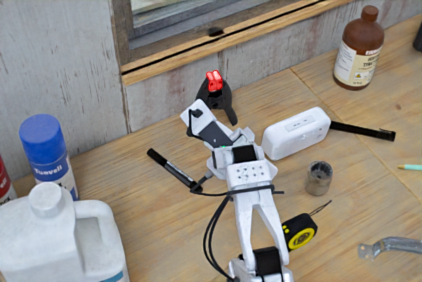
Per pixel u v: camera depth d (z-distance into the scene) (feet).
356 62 3.840
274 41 3.926
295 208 3.385
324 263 3.150
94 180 3.485
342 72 3.967
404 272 3.125
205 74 3.776
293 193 3.456
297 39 4.050
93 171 3.530
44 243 2.366
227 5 3.699
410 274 3.118
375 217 3.356
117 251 2.708
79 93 3.294
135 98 3.574
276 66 4.137
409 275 3.114
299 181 3.516
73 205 2.444
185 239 3.229
